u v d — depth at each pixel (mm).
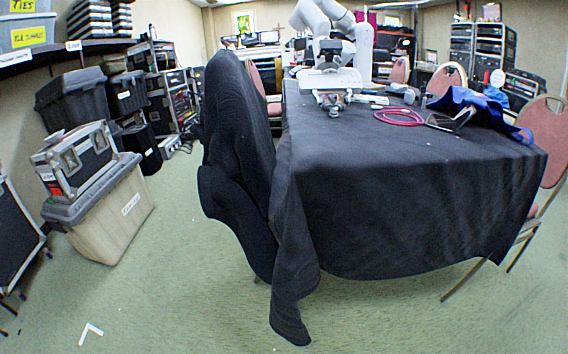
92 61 1490
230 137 487
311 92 580
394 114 482
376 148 302
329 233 370
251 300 745
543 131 366
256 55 3720
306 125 414
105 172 877
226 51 516
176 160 1993
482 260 441
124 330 546
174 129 2203
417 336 493
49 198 653
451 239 376
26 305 391
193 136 2516
